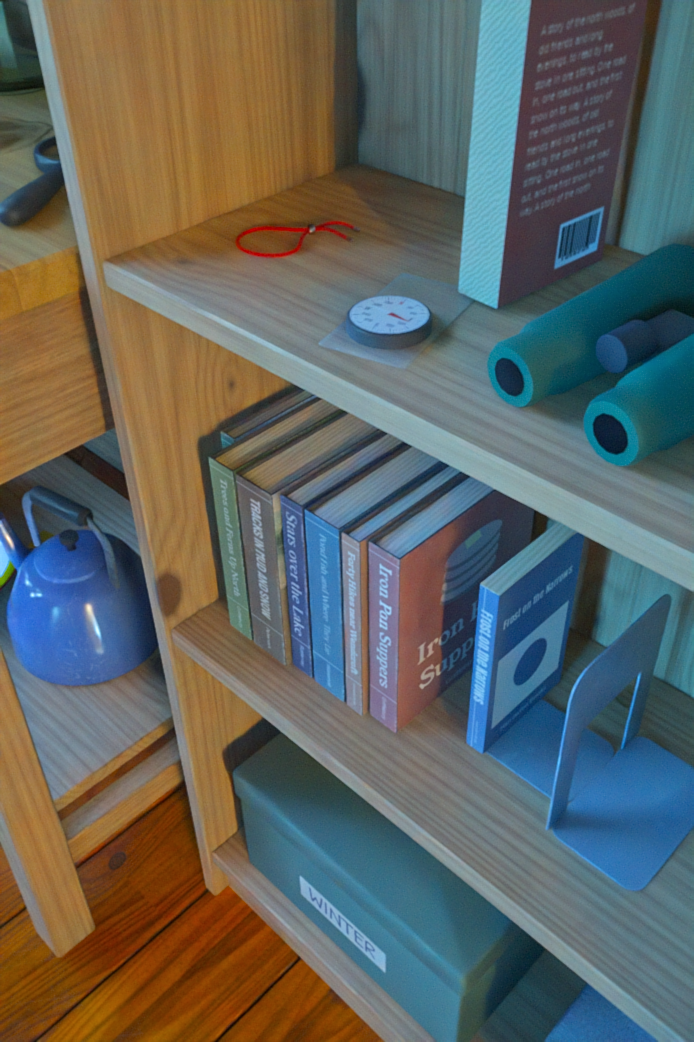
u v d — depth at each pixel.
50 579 1.185
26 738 0.944
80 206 0.665
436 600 0.764
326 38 0.748
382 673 0.786
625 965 0.666
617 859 0.724
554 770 0.784
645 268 0.554
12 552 1.285
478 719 0.775
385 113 0.781
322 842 0.961
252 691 0.854
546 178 0.587
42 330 0.779
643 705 0.786
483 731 0.778
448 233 0.711
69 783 1.110
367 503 0.752
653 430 0.469
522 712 0.818
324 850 0.955
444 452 0.525
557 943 0.680
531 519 0.824
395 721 0.807
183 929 1.166
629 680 0.728
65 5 0.595
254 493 0.772
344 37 0.760
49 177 0.795
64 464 1.579
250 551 0.822
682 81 0.606
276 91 0.735
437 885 0.925
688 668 0.829
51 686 1.221
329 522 0.735
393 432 0.547
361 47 0.768
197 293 0.647
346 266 0.673
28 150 0.888
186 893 1.201
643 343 0.506
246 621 0.890
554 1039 0.880
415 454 0.799
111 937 1.161
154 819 1.281
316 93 0.764
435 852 0.746
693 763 0.789
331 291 0.645
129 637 1.208
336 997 1.102
